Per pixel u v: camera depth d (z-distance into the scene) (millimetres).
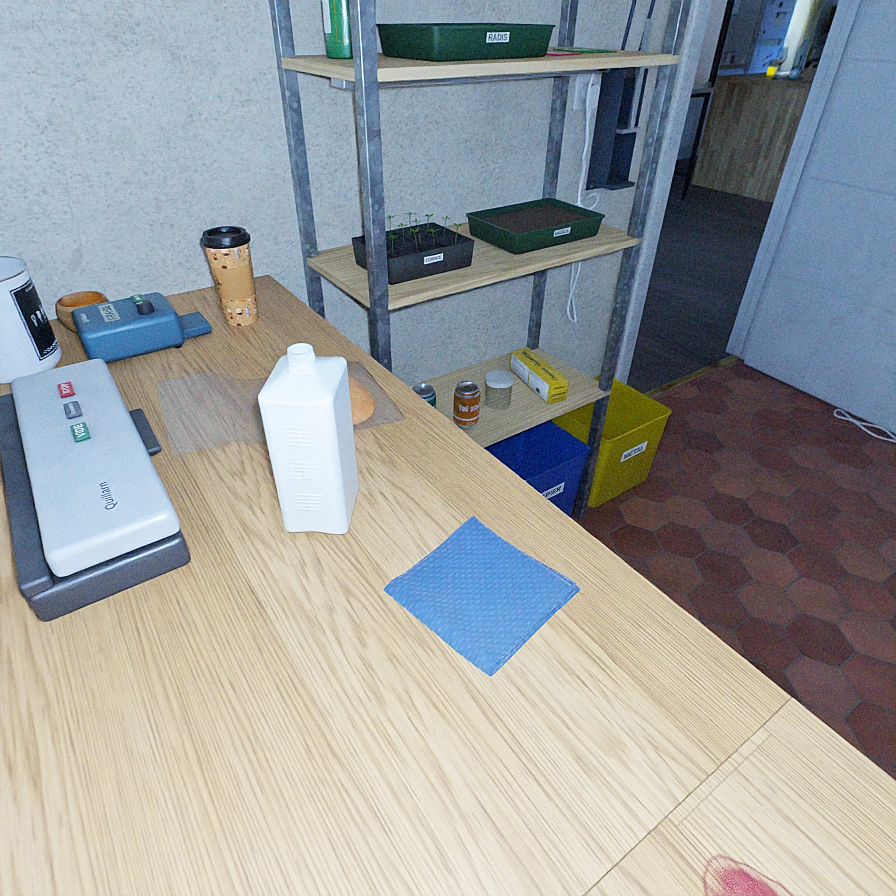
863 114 2135
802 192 2431
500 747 472
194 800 439
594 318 2036
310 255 1306
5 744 472
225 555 635
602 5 1448
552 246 1368
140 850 413
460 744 474
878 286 2264
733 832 424
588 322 2028
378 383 928
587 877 402
